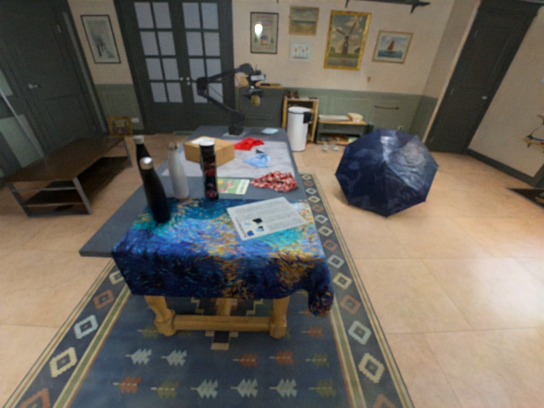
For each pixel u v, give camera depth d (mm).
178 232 809
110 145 2557
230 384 1022
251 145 1626
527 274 1632
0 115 2397
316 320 1309
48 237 1821
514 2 2799
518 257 1792
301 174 3025
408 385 1032
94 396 950
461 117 3744
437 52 3581
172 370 1060
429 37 3483
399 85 3905
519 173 3180
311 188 2700
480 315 1344
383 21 3374
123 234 788
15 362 1041
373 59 3657
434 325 1291
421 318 1329
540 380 1035
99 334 1183
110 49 3549
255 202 997
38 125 2858
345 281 1556
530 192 2828
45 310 1282
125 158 2932
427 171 2106
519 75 3178
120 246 733
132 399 952
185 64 3803
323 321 1304
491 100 3549
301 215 924
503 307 1391
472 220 2242
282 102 4081
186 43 3625
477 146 3899
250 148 1588
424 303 1418
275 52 3618
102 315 1276
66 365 1045
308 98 3877
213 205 966
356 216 2243
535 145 2983
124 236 778
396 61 3671
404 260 1745
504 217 2308
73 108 3426
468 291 1499
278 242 783
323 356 1140
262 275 769
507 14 2914
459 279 1588
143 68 3823
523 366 1092
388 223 2158
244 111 3892
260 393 996
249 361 1111
